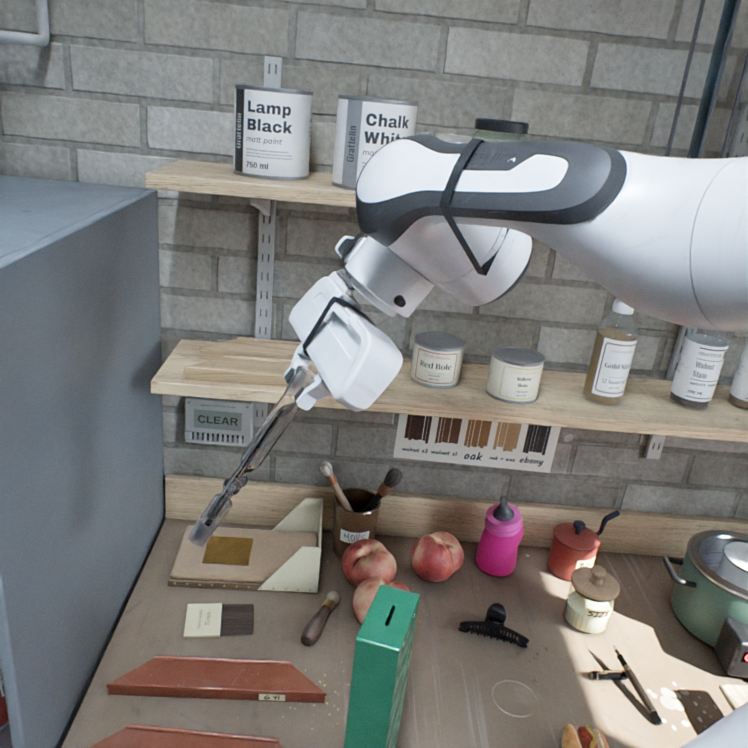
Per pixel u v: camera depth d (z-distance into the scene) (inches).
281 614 44.62
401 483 52.79
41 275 28.40
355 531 48.94
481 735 37.49
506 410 41.52
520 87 42.03
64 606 34.09
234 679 38.48
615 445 51.49
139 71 41.74
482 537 50.22
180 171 38.01
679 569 52.95
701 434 42.04
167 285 46.85
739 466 52.15
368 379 27.11
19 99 42.36
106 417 37.96
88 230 33.07
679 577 47.59
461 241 22.45
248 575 46.39
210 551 48.33
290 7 40.40
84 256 32.85
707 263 16.23
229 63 41.56
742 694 39.48
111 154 43.59
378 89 42.09
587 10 40.42
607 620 45.32
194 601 45.00
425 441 51.31
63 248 30.36
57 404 31.14
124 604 44.54
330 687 39.56
